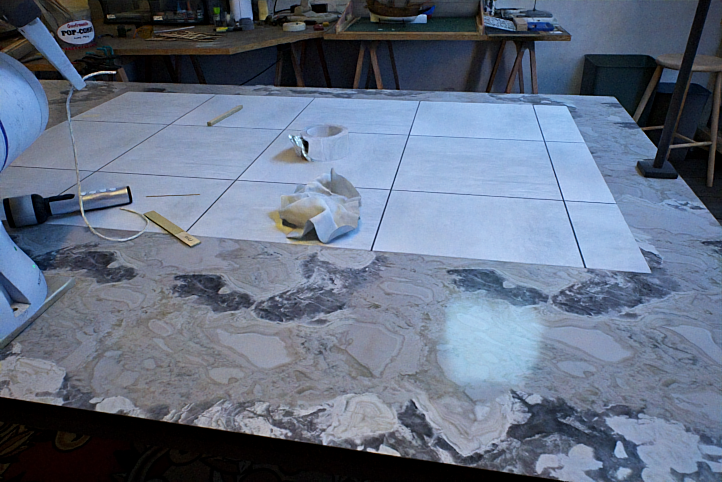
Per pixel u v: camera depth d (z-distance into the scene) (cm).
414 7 241.4
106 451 139.1
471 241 82.4
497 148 117.1
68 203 90.3
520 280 73.2
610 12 294.7
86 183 104.7
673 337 62.4
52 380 58.3
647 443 49.7
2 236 64.6
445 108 144.1
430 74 325.9
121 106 151.9
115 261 79.5
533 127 129.0
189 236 84.5
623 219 87.6
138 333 64.9
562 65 312.2
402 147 118.8
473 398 54.9
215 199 97.2
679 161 304.5
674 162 303.4
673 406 53.5
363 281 73.7
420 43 317.7
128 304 70.1
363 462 50.5
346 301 69.7
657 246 80.2
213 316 67.5
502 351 60.9
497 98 152.1
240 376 58.3
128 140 126.4
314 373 58.4
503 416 52.8
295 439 50.9
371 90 162.4
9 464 136.4
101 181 105.4
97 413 54.6
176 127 134.3
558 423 51.9
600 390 55.5
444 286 72.3
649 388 55.6
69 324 66.7
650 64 293.2
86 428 58.1
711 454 48.5
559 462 48.1
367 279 74.1
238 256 80.0
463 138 123.1
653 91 280.6
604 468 47.5
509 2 299.6
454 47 316.0
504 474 47.6
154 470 133.9
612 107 142.3
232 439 52.5
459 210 91.5
